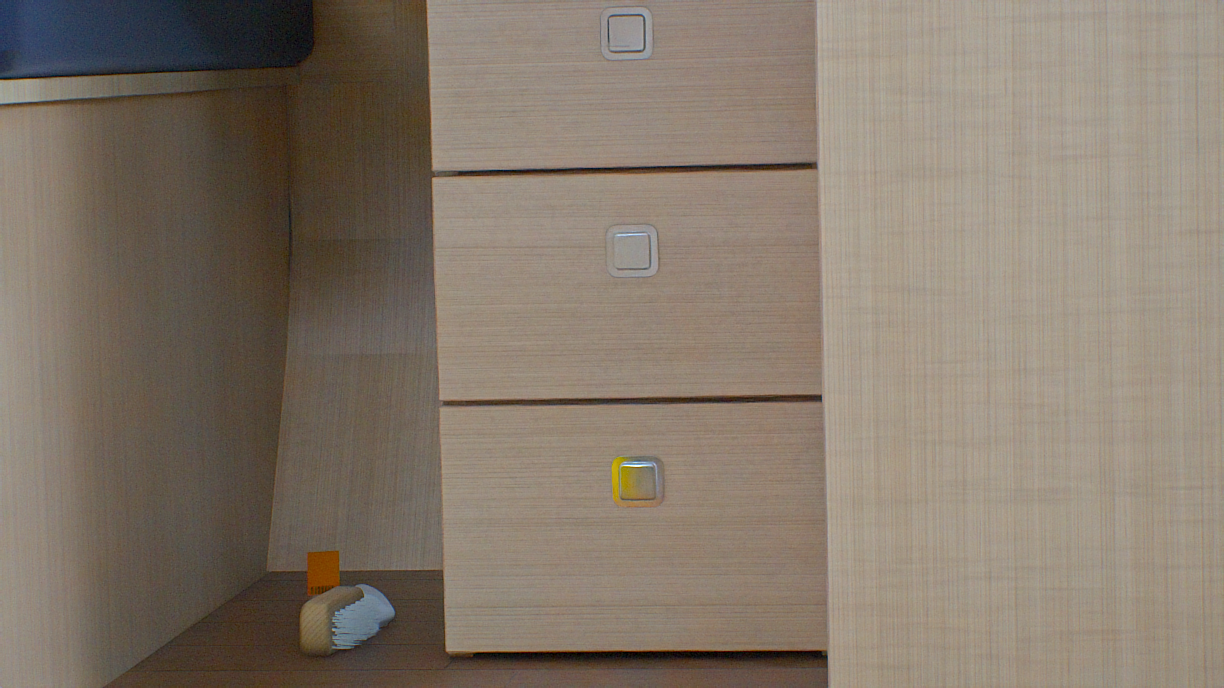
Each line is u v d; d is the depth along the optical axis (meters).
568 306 2.373
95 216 2.352
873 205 2.064
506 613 2.395
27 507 2.186
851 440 2.077
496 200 2.373
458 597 2.398
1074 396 2.059
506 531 2.391
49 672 2.228
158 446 2.509
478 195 2.374
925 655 2.082
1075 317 2.056
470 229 2.377
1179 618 2.063
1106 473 2.061
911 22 2.053
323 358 2.928
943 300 2.064
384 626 2.551
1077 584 2.068
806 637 2.373
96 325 2.351
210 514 2.660
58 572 2.252
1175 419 2.054
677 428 2.371
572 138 2.363
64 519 2.267
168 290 2.544
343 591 2.482
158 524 2.505
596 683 2.308
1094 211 2.049
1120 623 2.067
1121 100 2.042
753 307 2.359
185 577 2.581
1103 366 2.056
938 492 2.073
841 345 2.073
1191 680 2.065
